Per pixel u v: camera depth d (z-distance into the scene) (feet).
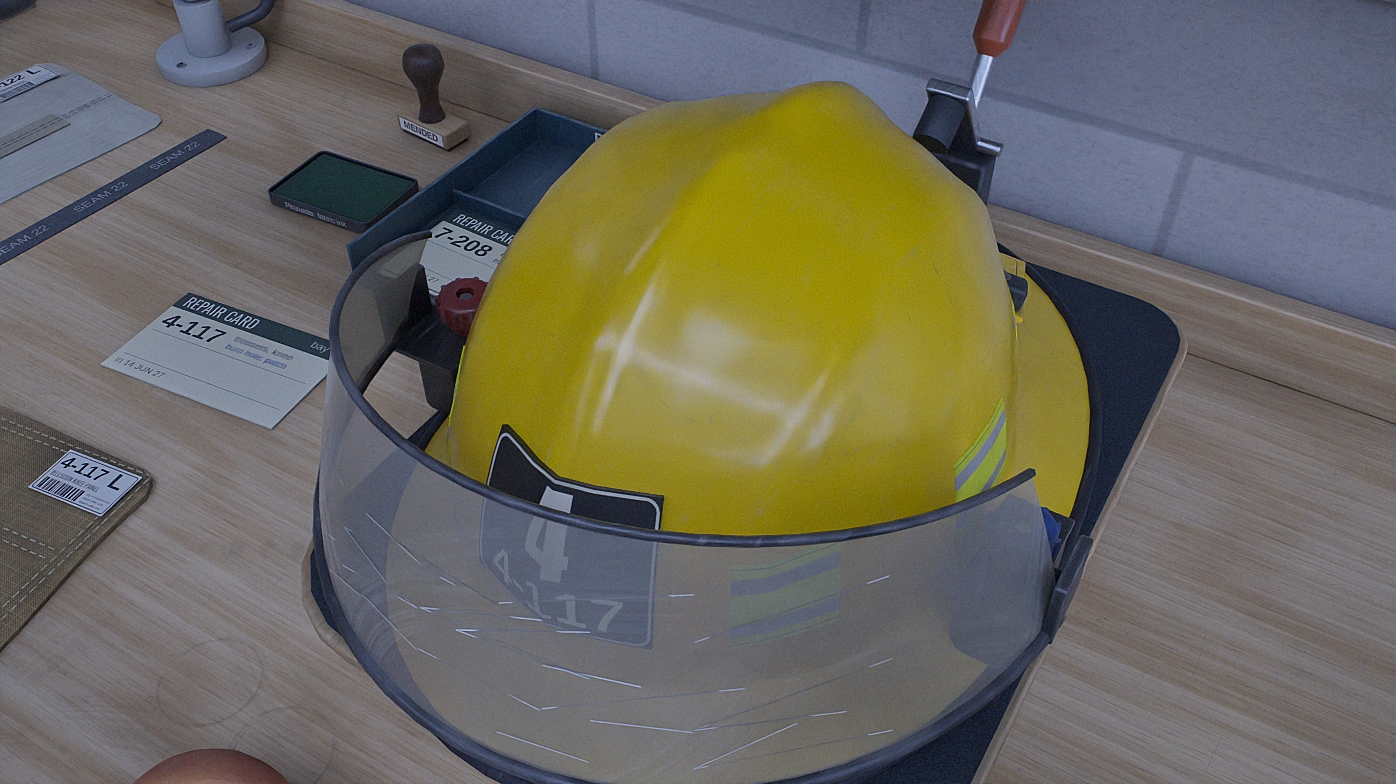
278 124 3.005
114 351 2.394
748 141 1.410
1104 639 1.903
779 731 1.228
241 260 2.607
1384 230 2.135
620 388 1.281
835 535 1.135
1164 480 2.146
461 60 2.963
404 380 2.333
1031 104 2.344
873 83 2.501
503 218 2.670
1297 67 2.049
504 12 2.921
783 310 1.302
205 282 2.552
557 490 1.298
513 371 1.377
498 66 2.909
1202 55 2.119
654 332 1.285
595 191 1.429
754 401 1.285
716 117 1.490
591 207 1.409
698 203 1.328
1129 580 1.987
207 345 2.398
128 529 2.065
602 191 1.422
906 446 1.362
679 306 1.292
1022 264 2.131
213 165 2.873
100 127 2.974
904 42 2.408
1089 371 1.949
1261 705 1.818
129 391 2.311
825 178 1.399
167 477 2.151
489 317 1.433
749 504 1.296
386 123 3.009
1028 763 1.749
